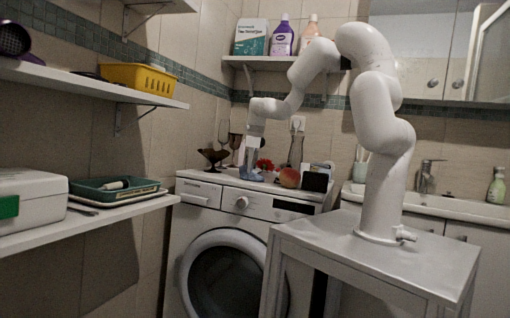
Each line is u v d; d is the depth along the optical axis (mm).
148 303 1178
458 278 538
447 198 1217
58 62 706
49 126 706
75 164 785
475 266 698
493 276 899
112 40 847
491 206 1156
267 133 1615
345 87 1461
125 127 888
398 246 681
